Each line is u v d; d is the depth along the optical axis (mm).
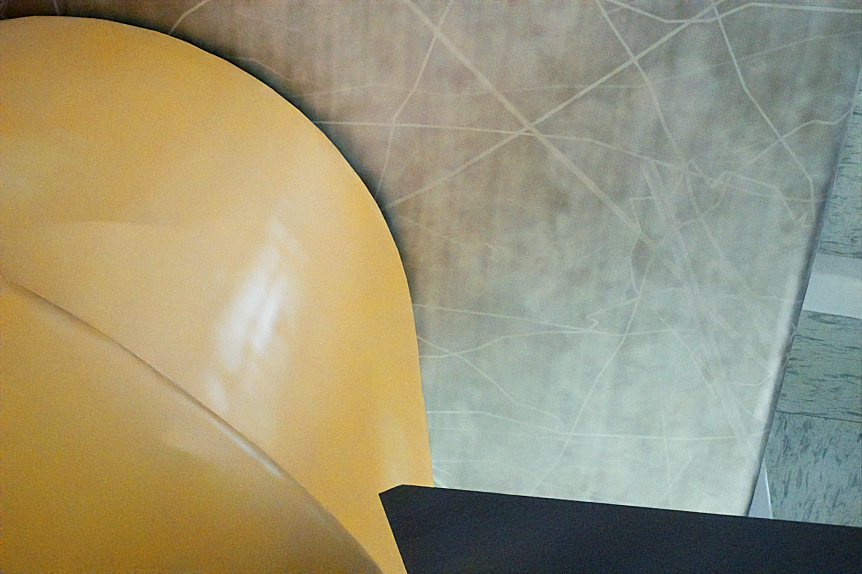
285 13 163
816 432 1146
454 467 197
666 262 174
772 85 159
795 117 161
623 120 164
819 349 1102
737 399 183
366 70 166
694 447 189
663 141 165
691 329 179
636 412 187
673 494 194
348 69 166
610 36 159
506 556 52
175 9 165
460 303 182
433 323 184
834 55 156
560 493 196
